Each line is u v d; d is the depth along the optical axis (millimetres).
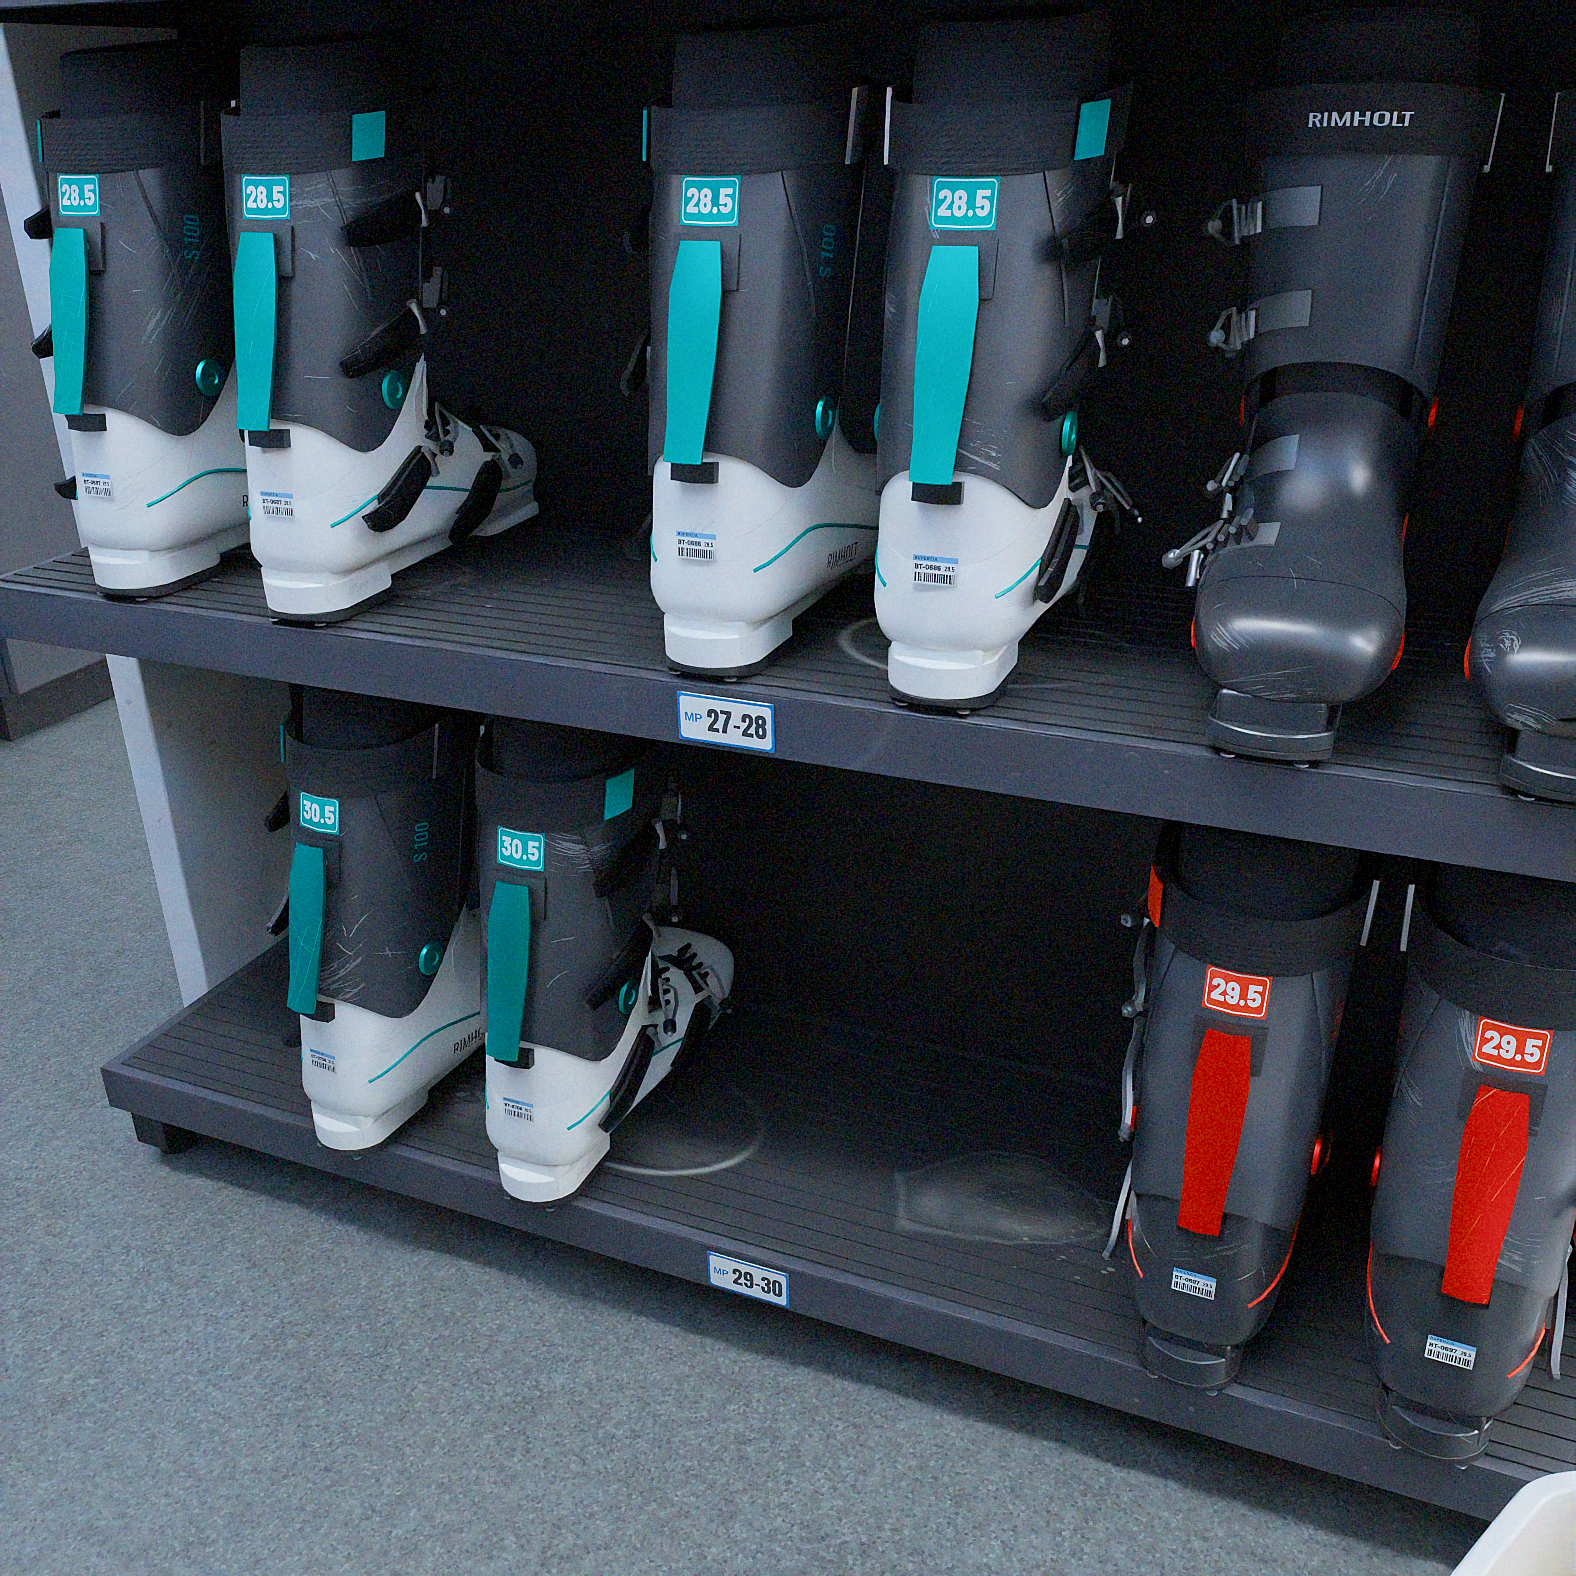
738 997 1516
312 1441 1174
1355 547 878
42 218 1128
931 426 855
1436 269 850
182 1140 1495
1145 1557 1069
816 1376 1224
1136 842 1274
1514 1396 966
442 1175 1291
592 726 1037
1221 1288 1011
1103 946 1327
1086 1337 1095
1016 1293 1136
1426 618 1069
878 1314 1152
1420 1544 1074
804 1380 1221
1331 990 964
